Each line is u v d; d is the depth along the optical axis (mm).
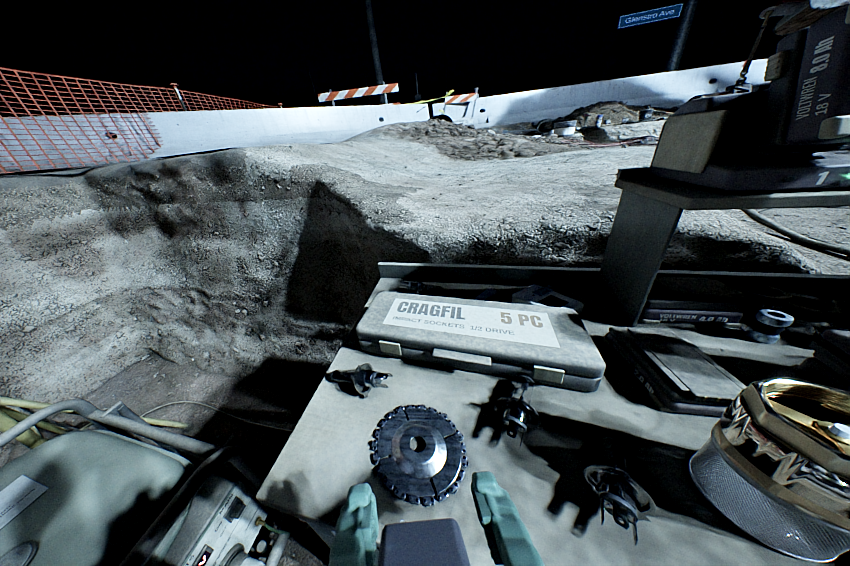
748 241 467
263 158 1106
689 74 4620
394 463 256
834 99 209
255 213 1207
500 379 333
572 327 338
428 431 275
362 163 1478
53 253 1414
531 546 126
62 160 2957
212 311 1365
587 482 222
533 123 5147
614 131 3821
